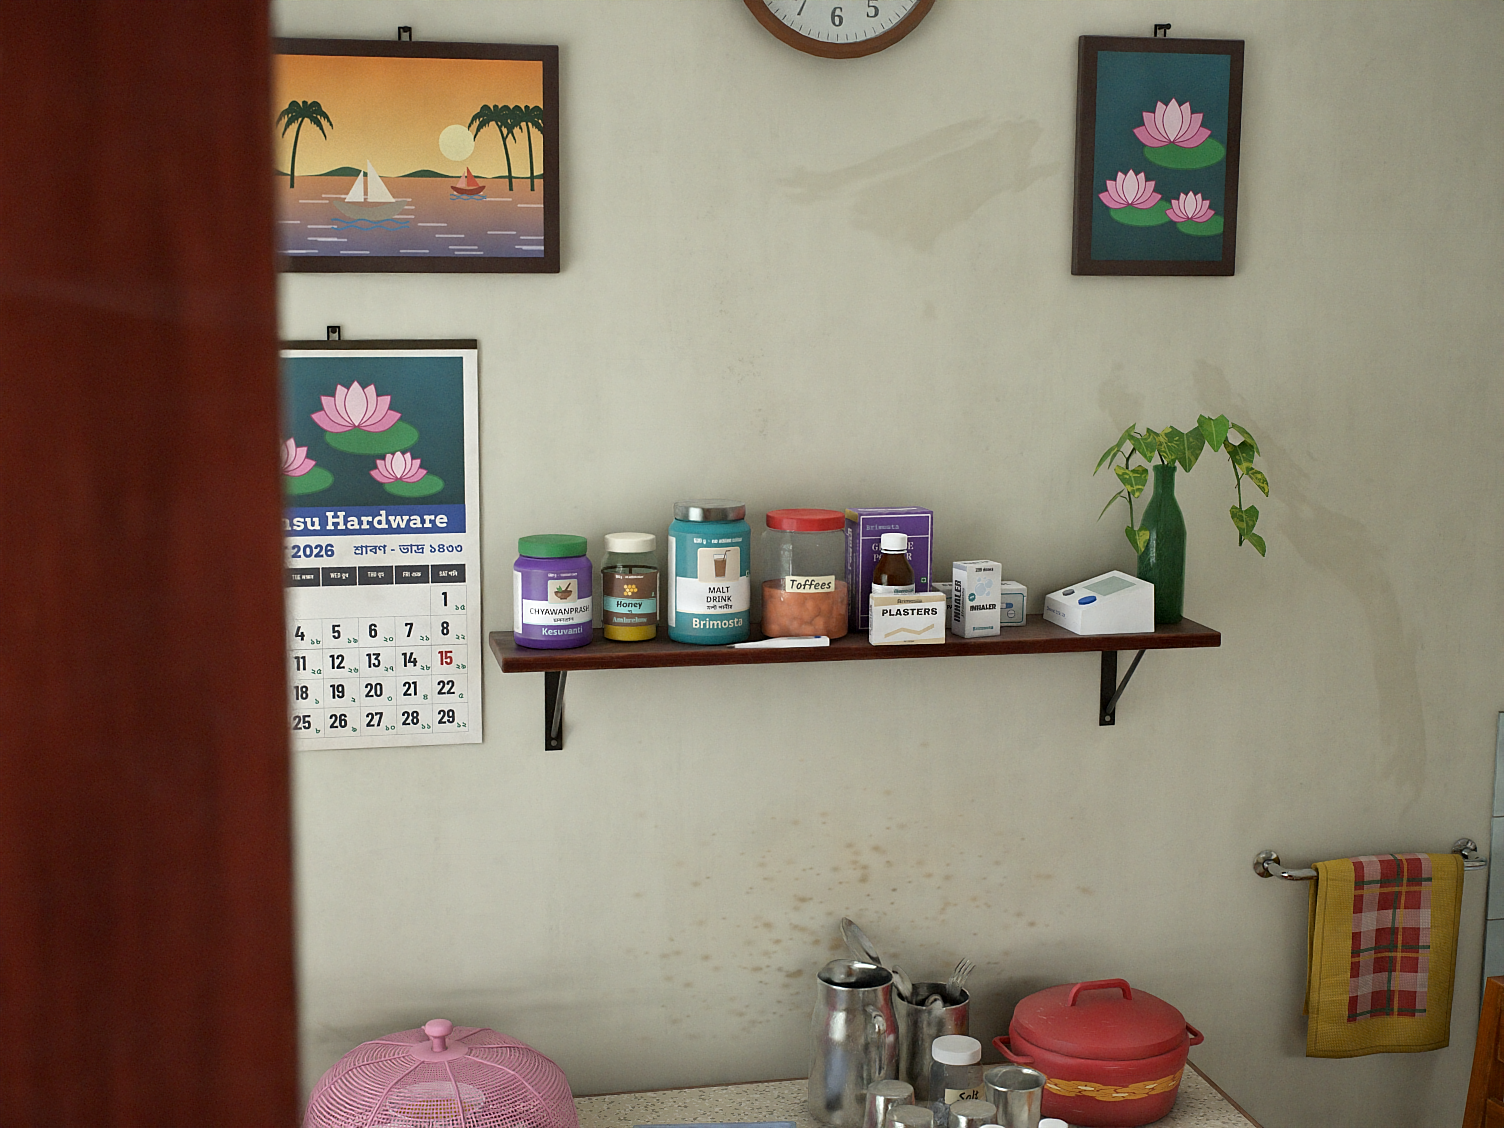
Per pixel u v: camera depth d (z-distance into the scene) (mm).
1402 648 2865
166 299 577
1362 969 2837
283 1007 614
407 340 2509
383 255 2476
